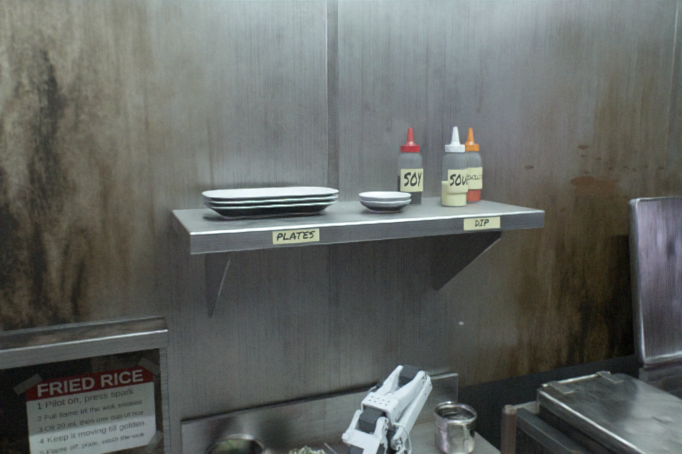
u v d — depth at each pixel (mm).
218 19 1015
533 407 1270
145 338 948
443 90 1201
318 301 1158
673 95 1442
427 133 1200
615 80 1369
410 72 1167
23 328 963
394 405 893
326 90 1105
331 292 1164
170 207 1027
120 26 959
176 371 1070
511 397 1379
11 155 925
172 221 1004
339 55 1106
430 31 1172
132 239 1010
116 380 1013
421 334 1260
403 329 1241
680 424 1083
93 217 982
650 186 1457
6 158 921
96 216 983
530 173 1313
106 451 1023
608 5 1331
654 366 1387
